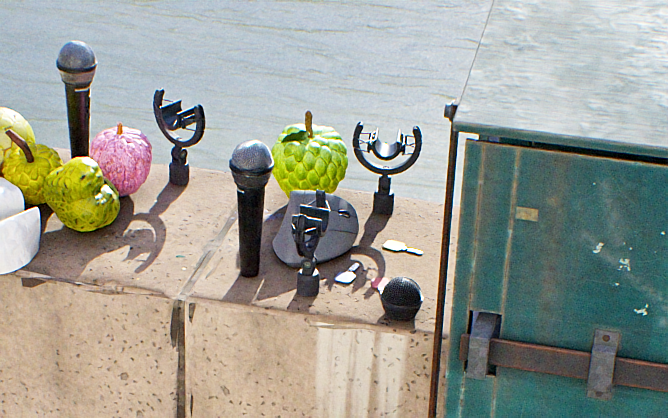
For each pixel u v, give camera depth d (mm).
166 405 2502
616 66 2017
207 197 2639
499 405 2126
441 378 2375
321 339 2392
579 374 2069
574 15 2079
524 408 2120
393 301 2357
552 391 2100
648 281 2006
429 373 2376
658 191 1954
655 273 2000
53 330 2487
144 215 2590
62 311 2468
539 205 1994
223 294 2418
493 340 2075
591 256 2008
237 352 2432
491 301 2064
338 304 2405
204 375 2463
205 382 2468
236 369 2445
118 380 2499
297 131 2566
